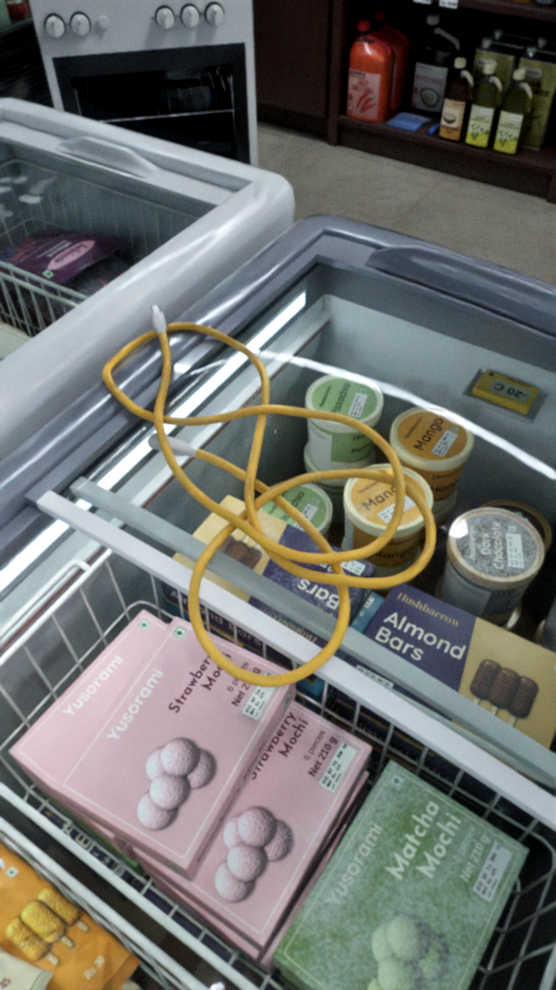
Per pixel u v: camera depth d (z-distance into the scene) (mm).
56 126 1079
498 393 803
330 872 551
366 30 2618
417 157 2782
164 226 1070
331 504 910
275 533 754
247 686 608
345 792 590
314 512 905
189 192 962
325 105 2824
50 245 1058
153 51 1691
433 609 695
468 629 680
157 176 994
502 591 724
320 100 2816
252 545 745
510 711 626
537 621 910
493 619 774
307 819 577
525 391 804
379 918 531
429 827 571
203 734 582
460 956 514
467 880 546
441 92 2750
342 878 548
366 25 2606
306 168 2808
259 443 619
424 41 2674
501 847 561
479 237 2450
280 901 539
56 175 1110
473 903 536
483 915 530
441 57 2664
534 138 2586
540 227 2486
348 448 894
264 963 584
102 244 1050
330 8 2583
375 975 508
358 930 526
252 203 907
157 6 1624
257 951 554
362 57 2641
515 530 753
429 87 2757
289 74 2817
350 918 531
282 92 2885
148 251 1130
